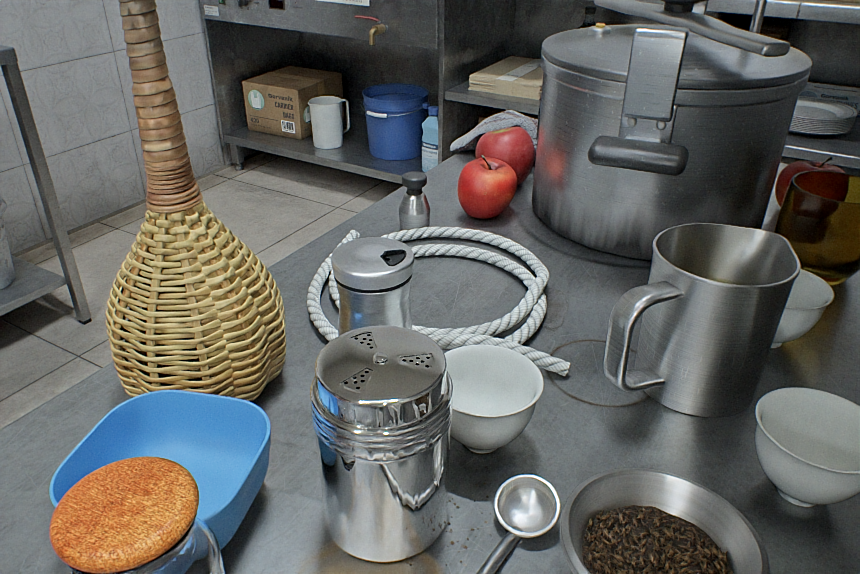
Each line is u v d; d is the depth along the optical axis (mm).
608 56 612
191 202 421
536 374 423
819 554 372
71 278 1996
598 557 332
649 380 462
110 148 2667
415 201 687
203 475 409
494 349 445
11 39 2248
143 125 395
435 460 342
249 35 3068
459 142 912
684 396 463
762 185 641
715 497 347
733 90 566
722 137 590
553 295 602
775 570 364
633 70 551
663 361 463
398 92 2921
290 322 563
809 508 400
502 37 2710
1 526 385
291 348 532
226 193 2950
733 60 594
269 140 3029
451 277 628
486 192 703
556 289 611
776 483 390
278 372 487
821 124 1976
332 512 360
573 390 491
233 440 418
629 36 661
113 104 2628
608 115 607
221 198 2904
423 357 340
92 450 383
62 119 2469
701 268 501
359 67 3249
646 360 479
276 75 3127
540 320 553
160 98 389
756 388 474
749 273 486
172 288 421
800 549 375
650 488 362
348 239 670
